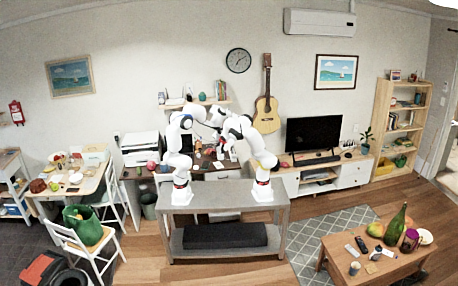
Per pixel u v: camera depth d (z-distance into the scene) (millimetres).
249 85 2866
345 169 3067
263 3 2521
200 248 2331
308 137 3070
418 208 2819
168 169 2486
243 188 2268
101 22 2304
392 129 3166
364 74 3055
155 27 2438
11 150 2596
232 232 2411
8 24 2027
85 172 2427
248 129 1905
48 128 2620
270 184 2214
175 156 2021
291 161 3097
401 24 2850
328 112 3183
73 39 2307
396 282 1933
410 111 3416
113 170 2692
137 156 2540
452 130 3201
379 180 3457
